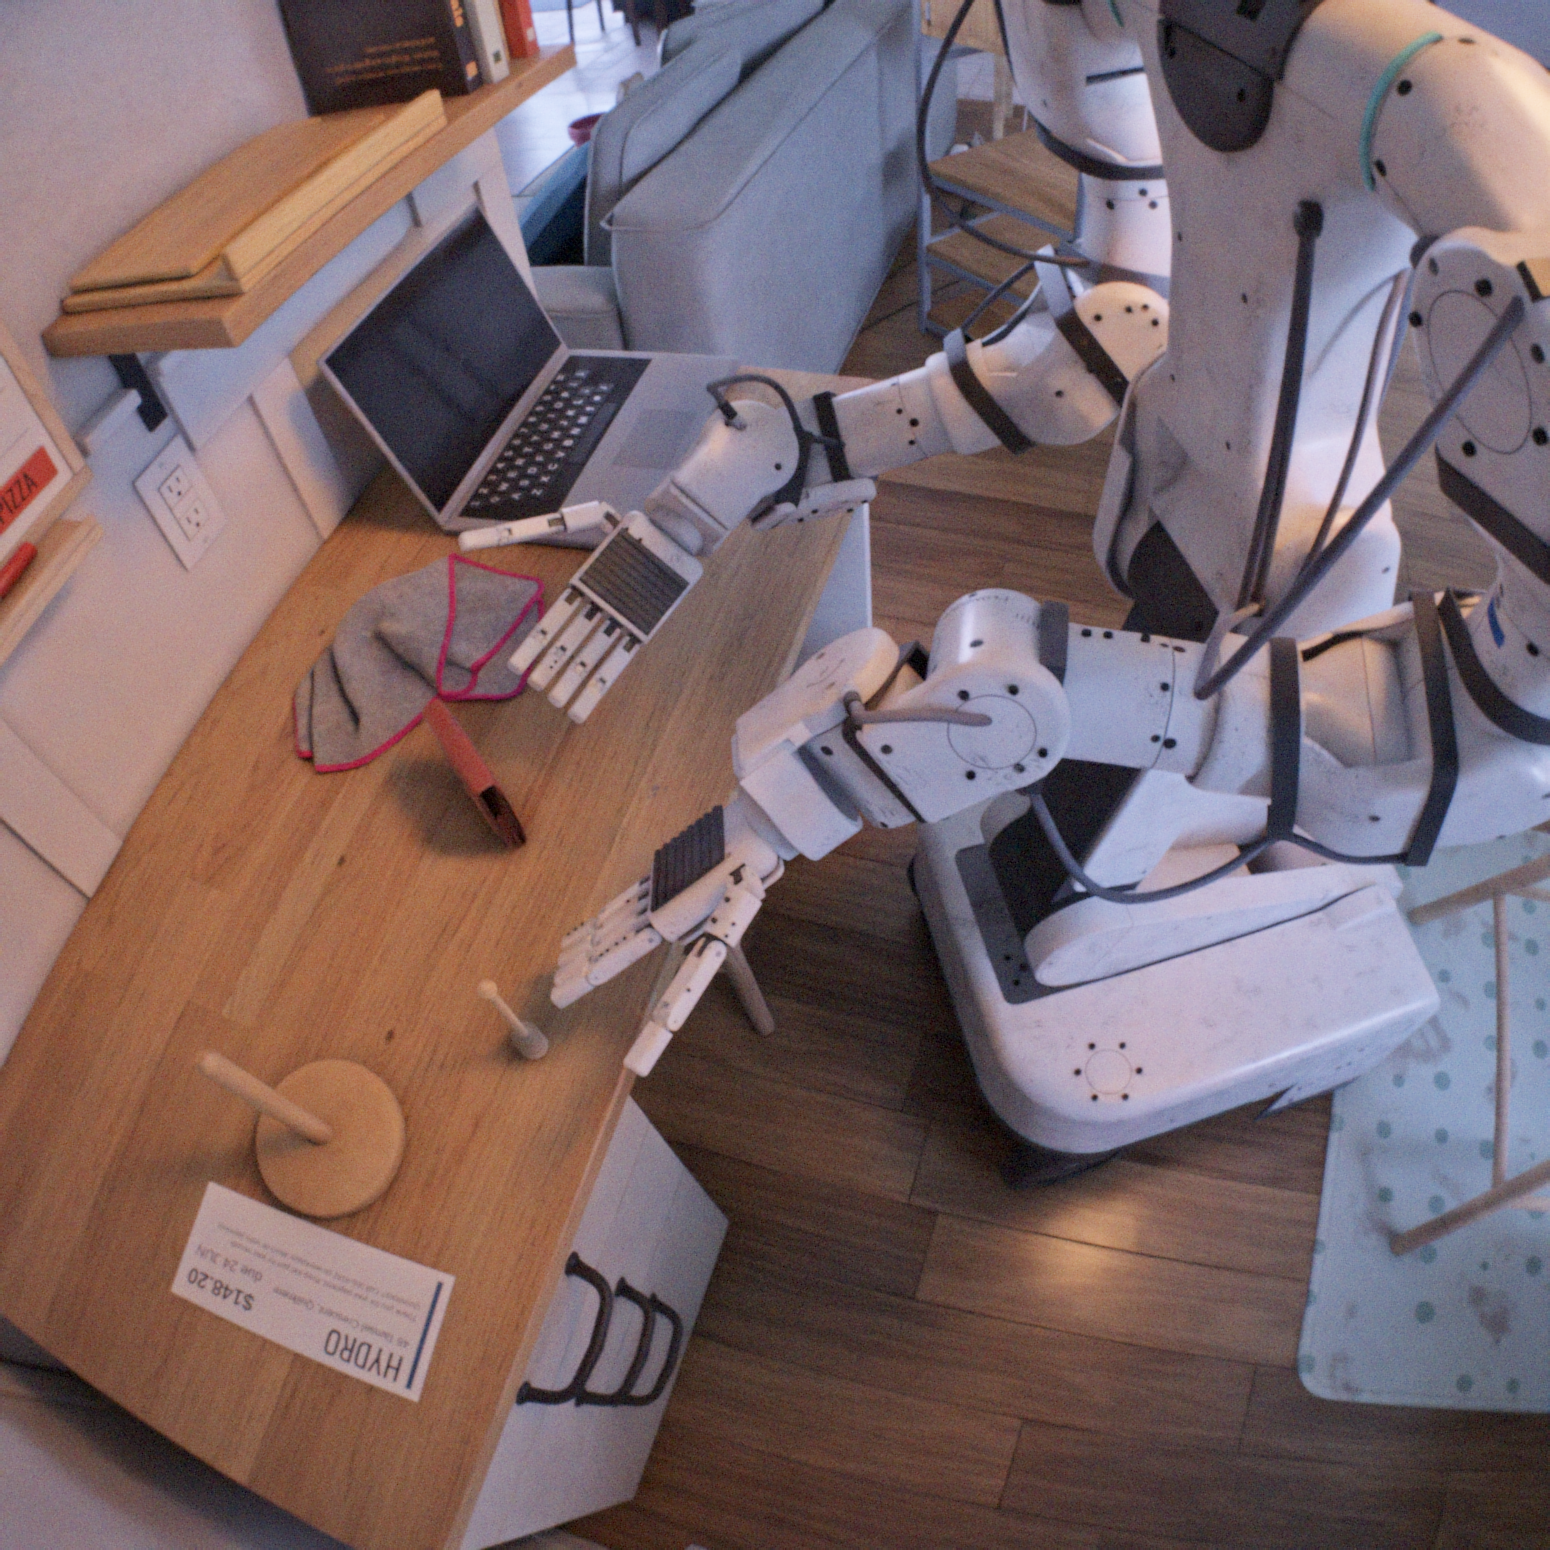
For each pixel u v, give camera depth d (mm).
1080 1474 1095
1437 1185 1245
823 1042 1474
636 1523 1097
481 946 766
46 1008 751
